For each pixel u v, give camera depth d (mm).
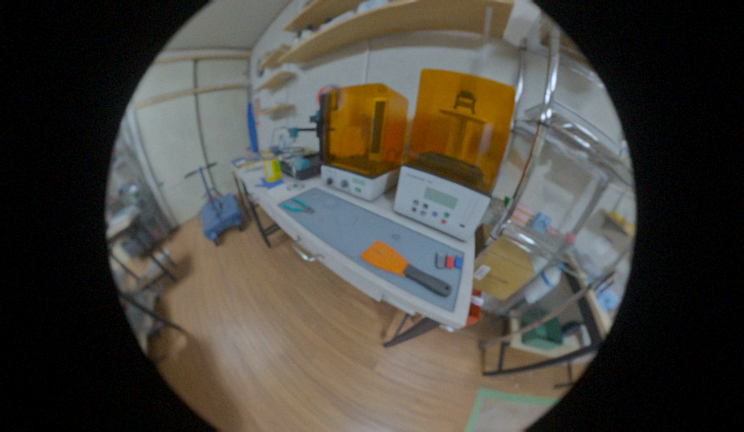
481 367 413
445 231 357
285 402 252
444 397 316
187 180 968
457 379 393
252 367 348
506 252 366
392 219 407
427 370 478
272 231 1100
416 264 281
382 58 441
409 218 418
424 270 269
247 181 559
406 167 344
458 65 313
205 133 992
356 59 494
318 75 645
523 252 360
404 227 379
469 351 528
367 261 277
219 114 1046
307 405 272
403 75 451
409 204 386
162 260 410
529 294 350
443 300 212
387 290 234
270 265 980
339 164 509
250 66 968
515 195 240
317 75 648
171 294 376
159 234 581
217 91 835
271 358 438
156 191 550
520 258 337
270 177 539
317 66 610
